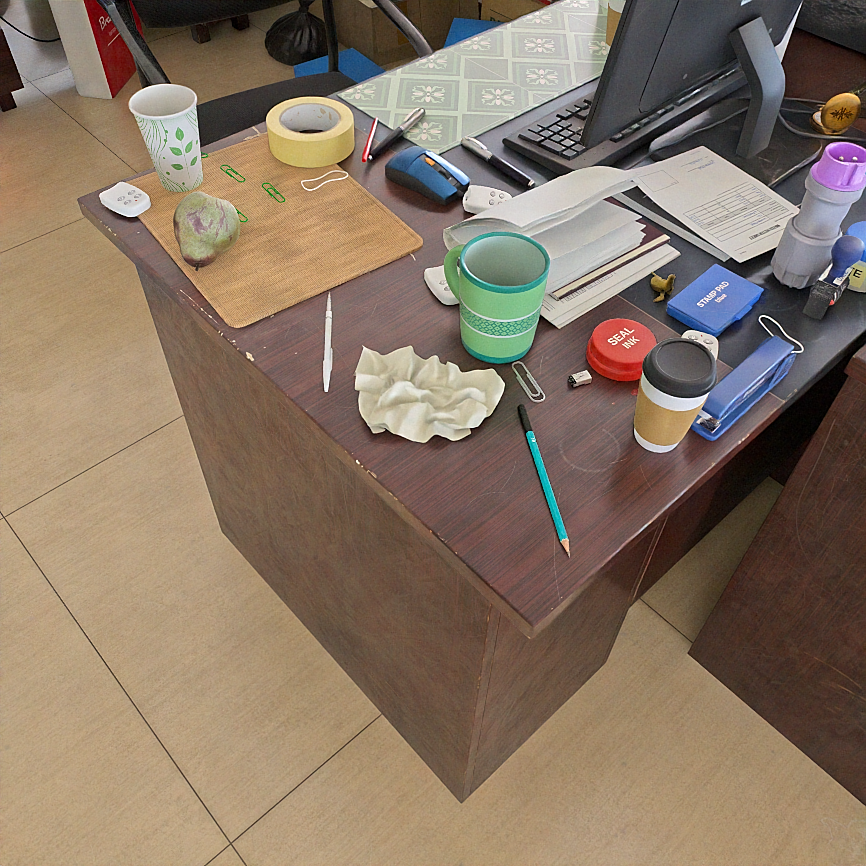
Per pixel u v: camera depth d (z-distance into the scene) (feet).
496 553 2.384
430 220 3.402
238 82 9.027
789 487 3.547
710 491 3.962
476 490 2.527
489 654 2.961
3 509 5.386
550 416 2.726
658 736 4.523
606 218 3.203
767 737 4.533
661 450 2.615
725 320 2.969
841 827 4.242
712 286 3.089
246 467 4.016
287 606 4.970
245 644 4.818
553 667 3.852
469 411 2.671
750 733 4.545
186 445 5.760
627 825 4.227
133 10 8.884
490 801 4.288
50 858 4.073
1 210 7.453
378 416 2.669
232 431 3.870
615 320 2.897
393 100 4.003
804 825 4.245
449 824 4.212
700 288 3.080
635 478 2.569
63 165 7.932
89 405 5.979
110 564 5.141
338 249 3.246
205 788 4.300
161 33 9.730
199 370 3.755
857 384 3.030
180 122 3.223
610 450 2.639
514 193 3.538
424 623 3.218
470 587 2.684
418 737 4.222
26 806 4.225
